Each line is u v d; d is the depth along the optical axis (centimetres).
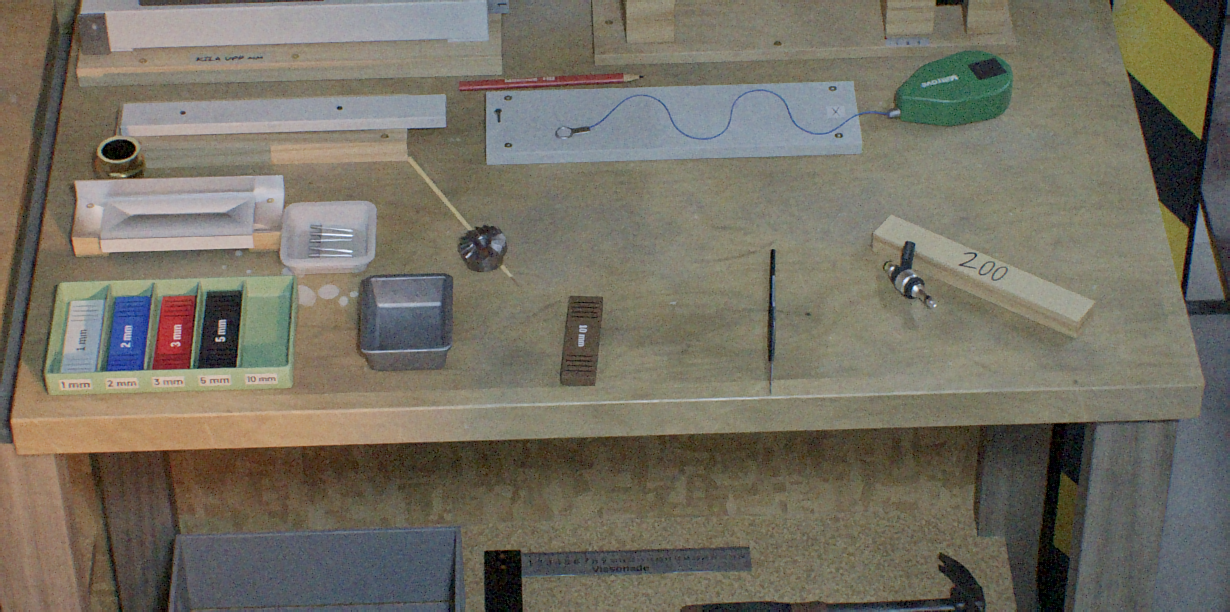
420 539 331.8
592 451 341.7
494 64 289.7
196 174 280.4
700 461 343.1
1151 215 274.2
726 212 275.3
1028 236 272.3
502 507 346.9
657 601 339.0
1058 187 277.2
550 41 294.3
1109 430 265.3
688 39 292.2
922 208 275.3
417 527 331.2
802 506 348.1
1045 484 340.8
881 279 268.4
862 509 348.7
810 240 272.3
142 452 333.6
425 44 290.8
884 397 258.0
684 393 258.1
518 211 275.9
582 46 293.7
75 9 301.5
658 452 342.1
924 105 282.6
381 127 281.2
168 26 288.9
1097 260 269.8
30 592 274.4
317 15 288.6
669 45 291.6
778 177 278.8
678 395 258.0
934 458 343.8
